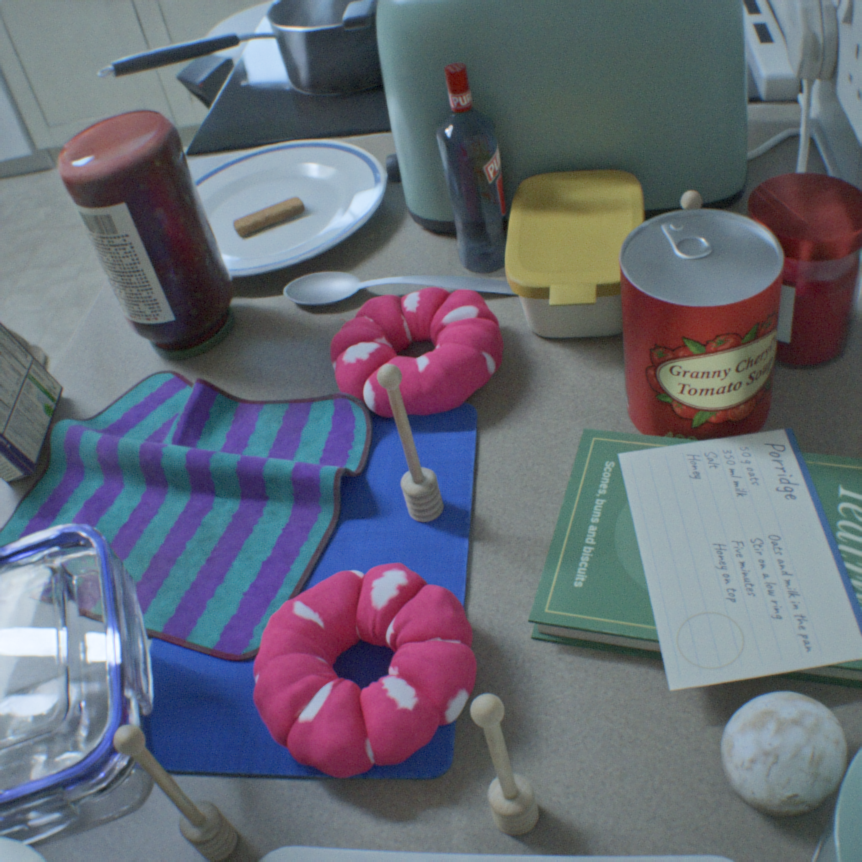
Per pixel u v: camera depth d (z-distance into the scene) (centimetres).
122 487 61.3
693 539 49.3
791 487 50.5
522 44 62.5
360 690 45.8
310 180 83.8
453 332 61.0
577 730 45.1
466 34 62.5
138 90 276.5
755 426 55.3
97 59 269.7
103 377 70.3
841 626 44.2
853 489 49.7
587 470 53.9
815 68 56.7
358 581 49.5
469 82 64.8
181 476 59.0
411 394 59.2
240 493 58.2
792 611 45.3
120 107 281.1
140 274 63.2
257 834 43.9
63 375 71.4
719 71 62.9
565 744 44.7
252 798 45.2
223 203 83.7
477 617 50.5
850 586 45.6
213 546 56.3
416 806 43.7
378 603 47.7
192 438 62.3
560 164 68.6
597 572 49.0
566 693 46.5
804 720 39.3
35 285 254.9
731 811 40.9
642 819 41.4
